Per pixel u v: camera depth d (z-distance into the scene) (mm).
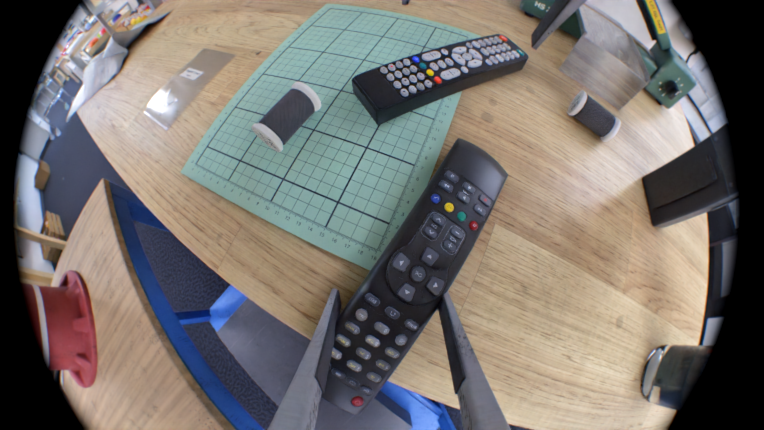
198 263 1054
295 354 707
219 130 195
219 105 209
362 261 156
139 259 247
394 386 752
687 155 105
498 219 164
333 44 224
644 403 100
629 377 114
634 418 97
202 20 287
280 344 717
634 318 131
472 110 194
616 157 179
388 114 175
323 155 181
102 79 265
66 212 1208
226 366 899
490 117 192
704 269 130
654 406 94
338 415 639
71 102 1922
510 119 191
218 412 173
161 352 180
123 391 158
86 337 167
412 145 181
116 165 197
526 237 159
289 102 163
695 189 96
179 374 174
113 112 233
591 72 189
